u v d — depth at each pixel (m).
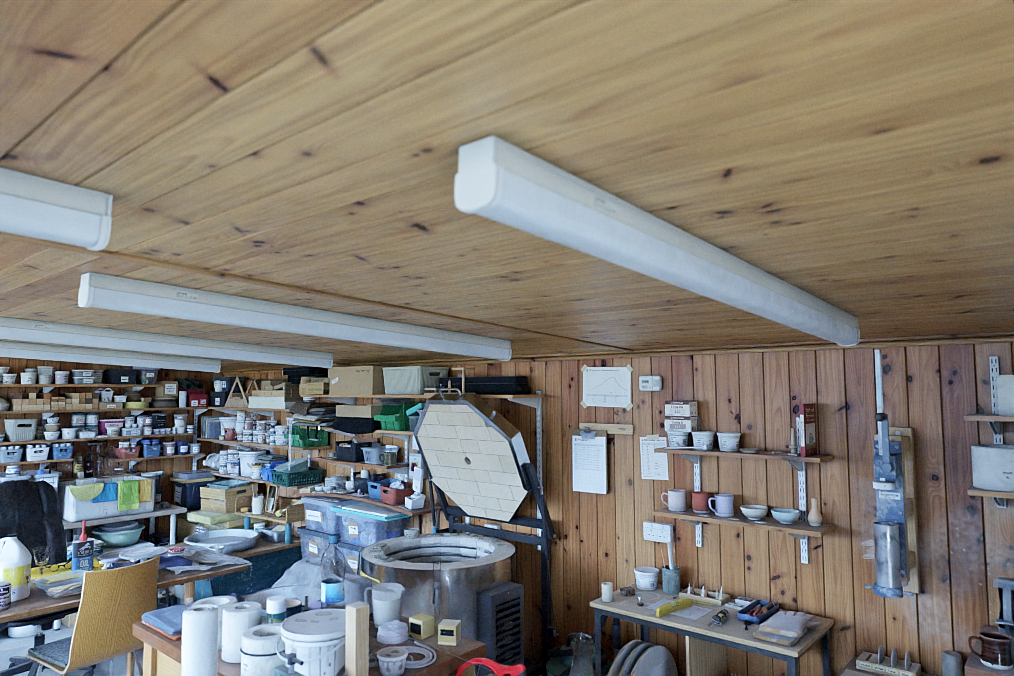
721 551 3.133
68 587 3.163
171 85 0.770
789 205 1.121
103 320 2.910
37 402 5.045
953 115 0.784
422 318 2.556
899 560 2.377
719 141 0.875
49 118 0.871
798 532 2.704
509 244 1.428
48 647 3.238
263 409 5.383
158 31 0.660
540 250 1.471
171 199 1.190
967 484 2.525
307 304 2.308
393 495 4.279
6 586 2.961
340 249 1.516
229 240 1.467
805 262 1.505
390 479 4.661
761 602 2.956
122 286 1.920
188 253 1.610
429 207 1.191
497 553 3.508
